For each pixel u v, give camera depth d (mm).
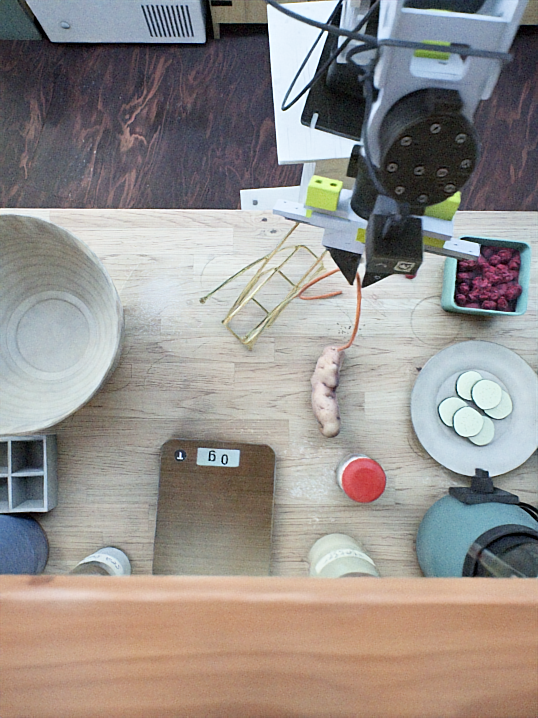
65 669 218
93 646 218
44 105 1651
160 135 1643
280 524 673
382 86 304
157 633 219
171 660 218
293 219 464
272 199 1614
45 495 642
